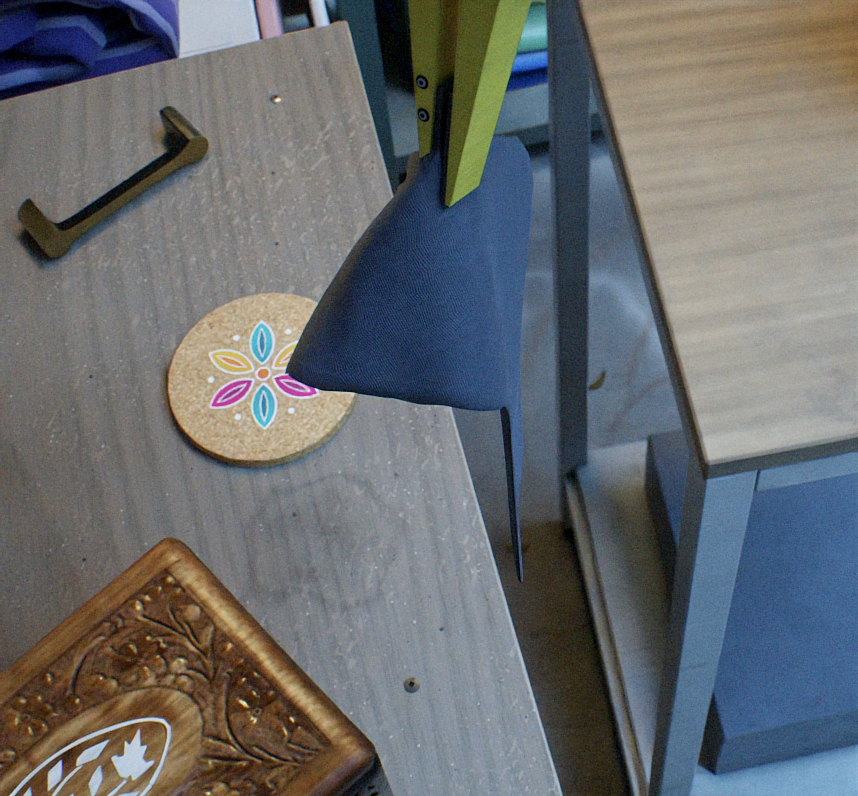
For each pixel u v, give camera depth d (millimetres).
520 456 523
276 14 1042
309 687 559
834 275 732
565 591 1538
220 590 581
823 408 690
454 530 696
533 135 1769
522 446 531
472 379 400
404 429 725
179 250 783
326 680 653
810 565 1285
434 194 380
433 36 355
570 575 1548
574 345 1279
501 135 412
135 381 737
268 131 830
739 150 775
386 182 810
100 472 708
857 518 1311
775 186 762
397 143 1739
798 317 718
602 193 1829
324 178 811
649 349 1705
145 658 561
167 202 801
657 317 751
